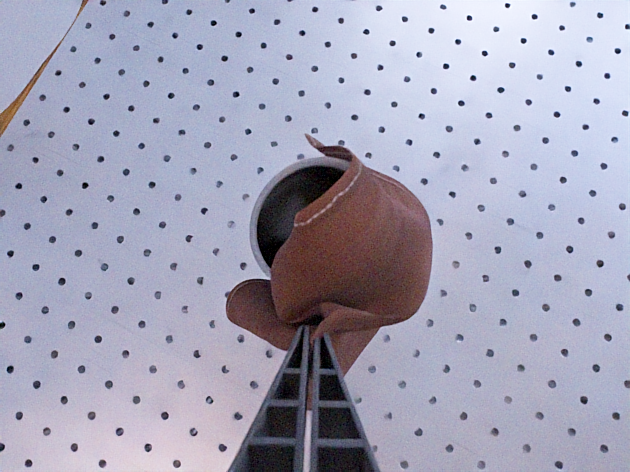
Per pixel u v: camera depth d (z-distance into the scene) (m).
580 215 0.318
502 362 0.302
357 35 0.347
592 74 0.336
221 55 0.347
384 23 0.348
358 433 0.114
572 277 0.310
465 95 0.336
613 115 0.330
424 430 0.296
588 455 0.290
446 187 0.324
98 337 0.316
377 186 0.148
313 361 0.138
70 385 0.306
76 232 0.325
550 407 0.296
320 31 0.348
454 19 0.347
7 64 0.323
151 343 0.310
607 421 0.294
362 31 0.347
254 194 0.327
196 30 0.351
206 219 0.324
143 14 0.354
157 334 0.311
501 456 0.292
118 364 0.308
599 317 0.305
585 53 0.339
